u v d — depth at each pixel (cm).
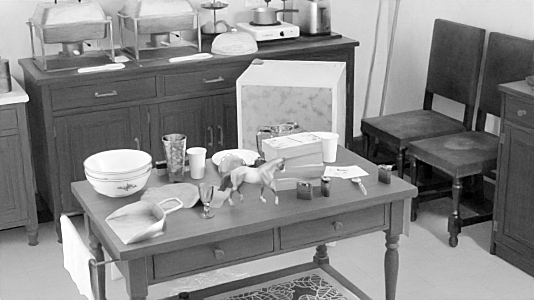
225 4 454.5
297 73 394.0
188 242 241.0
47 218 442.6
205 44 451.9
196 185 280.3
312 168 274.0
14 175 393.6
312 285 316.6
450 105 477.8
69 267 274.4
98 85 395.6
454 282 367.2
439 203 454.4
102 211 259.9
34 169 444.1
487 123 450.4
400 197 273.1
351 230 272.5
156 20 412.9
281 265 385.6
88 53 414.5
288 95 380.0
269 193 272.3
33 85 402.8
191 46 447.3
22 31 422.2
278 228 258.8
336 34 464.7
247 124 388.4
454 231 396.7
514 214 373.5
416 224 427.9
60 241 411.1
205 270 250.9
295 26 452.4
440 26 456.3
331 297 307.5
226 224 248.8
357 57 520.5
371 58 525.6
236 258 254.8
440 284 365.6
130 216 255.4
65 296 360.3
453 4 461.0
